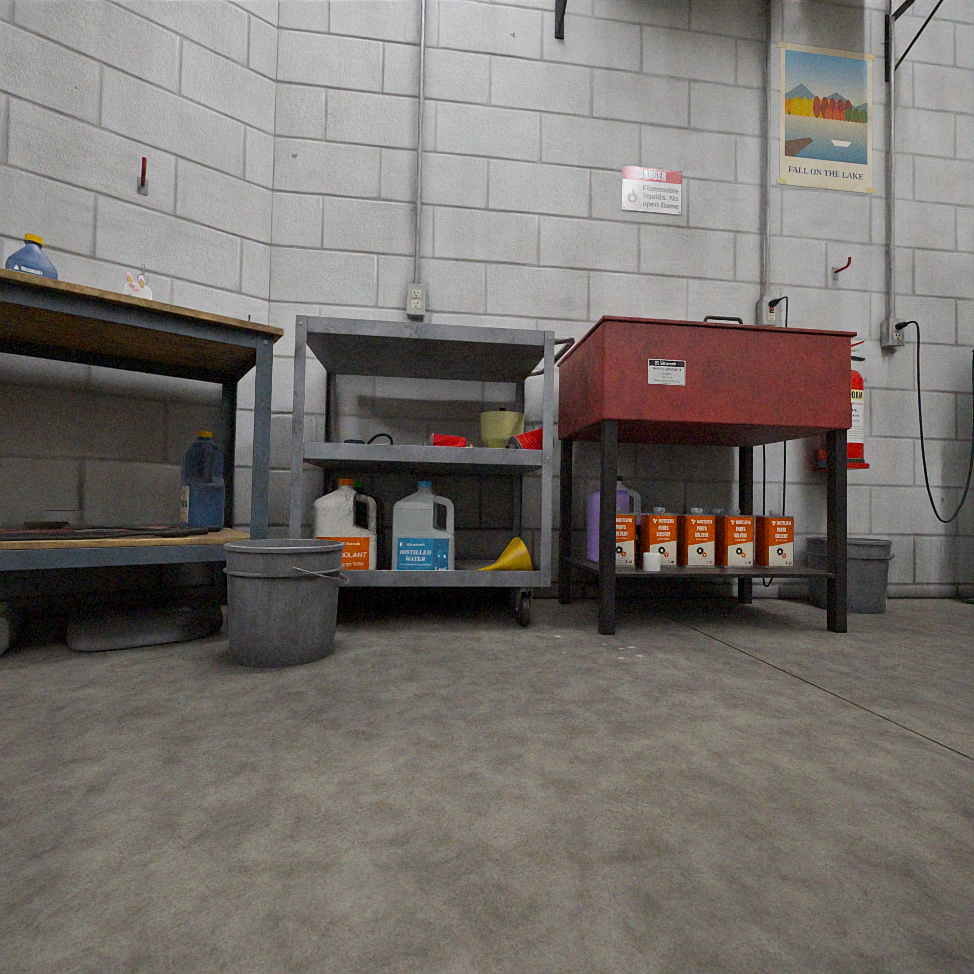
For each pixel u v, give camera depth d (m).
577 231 1.960
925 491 2.110
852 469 1.932
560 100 1.965
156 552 1.149
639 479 1.968
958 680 1.074
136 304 1.111
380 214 1.872
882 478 2.088
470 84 1.924
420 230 1.888
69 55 1.494
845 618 1.475
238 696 0.905
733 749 0.744
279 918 0.427
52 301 1.045
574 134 1.968
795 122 2.080
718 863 0.504
